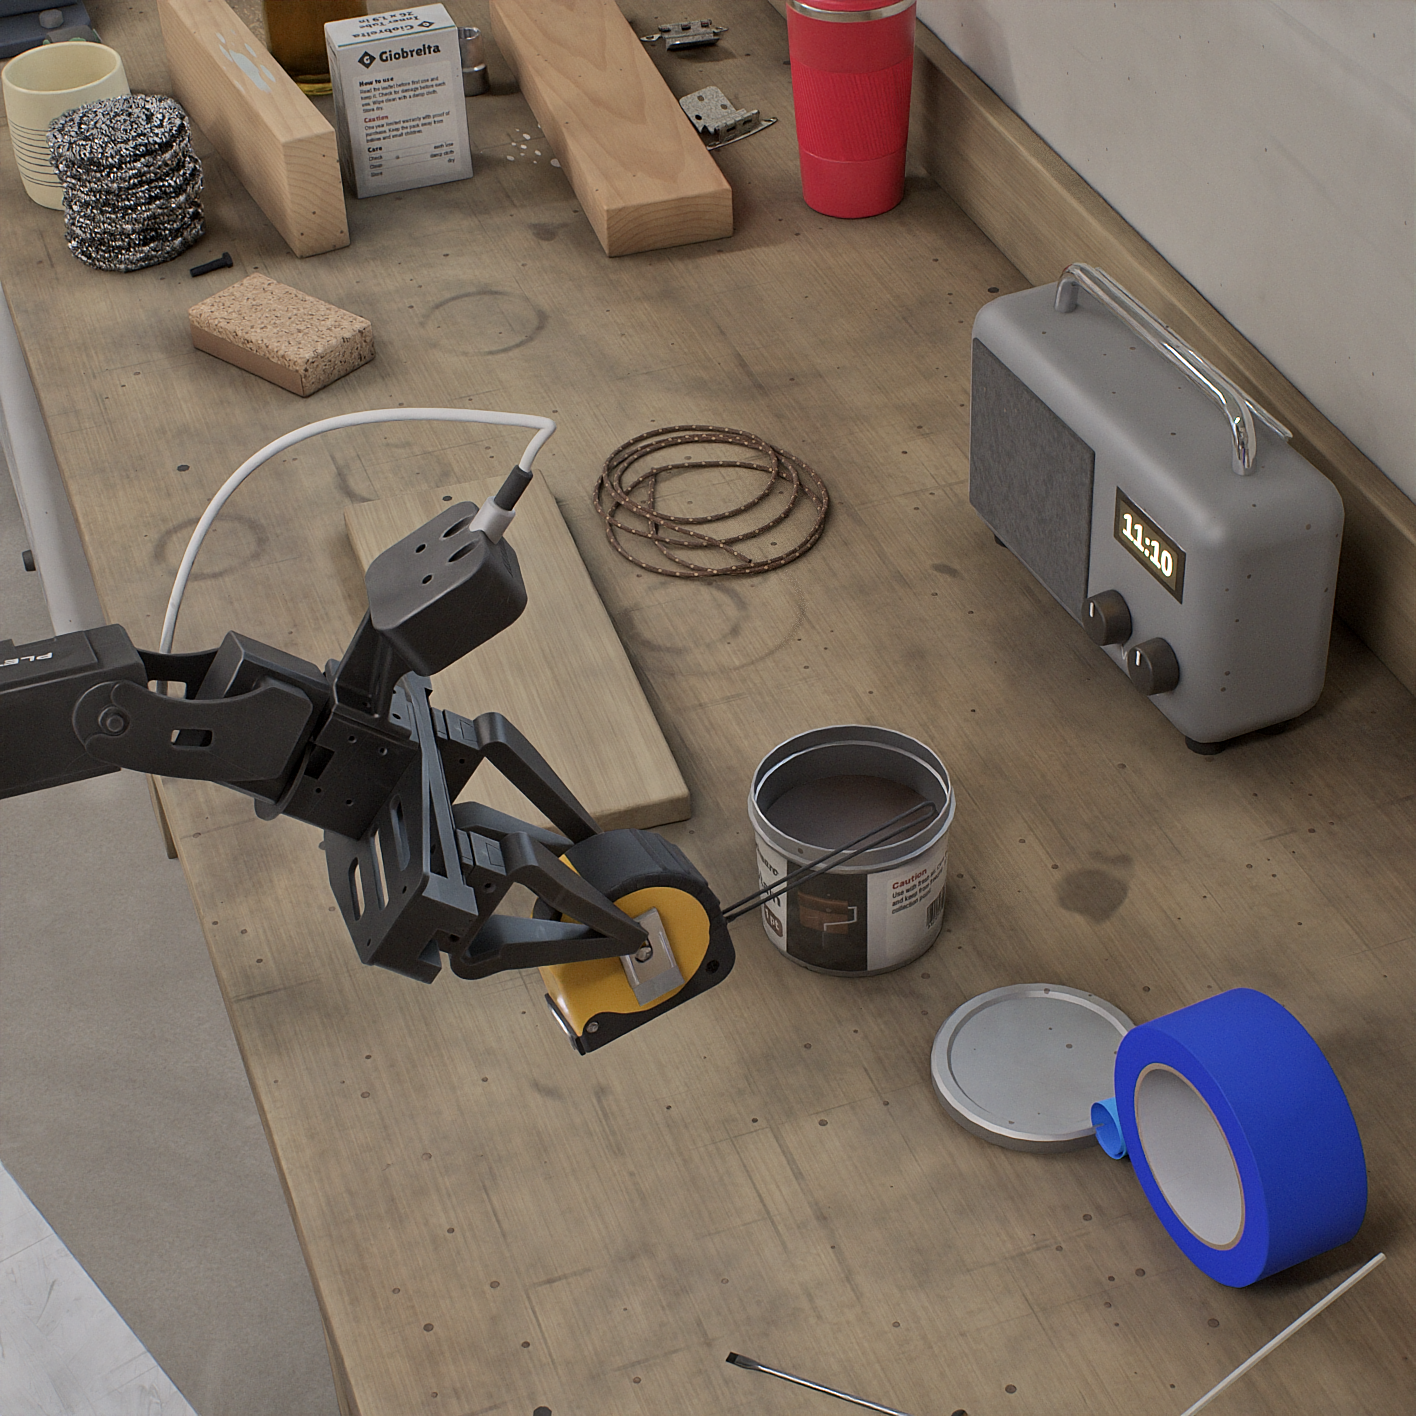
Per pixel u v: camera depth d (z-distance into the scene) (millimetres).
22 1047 2578
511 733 1019
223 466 1687
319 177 1861
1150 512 1370
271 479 1673
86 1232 2395
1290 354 1548
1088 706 1465
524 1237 1192
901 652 1510
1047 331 1470
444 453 1688
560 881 958
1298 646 1387
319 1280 1179
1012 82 1827
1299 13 1446
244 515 1644
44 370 1787
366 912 938
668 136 1928
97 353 1801
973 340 1503
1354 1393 1108
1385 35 1371
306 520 1637
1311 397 1536
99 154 1834
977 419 1527
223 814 1425
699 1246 1184
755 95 2059
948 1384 1121
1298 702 1411
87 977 2650
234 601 1575
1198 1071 1103
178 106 1877
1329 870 1355
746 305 1814
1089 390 1425
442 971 1326
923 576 1565
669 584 1569
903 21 1817
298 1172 1227
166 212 1864
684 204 1862
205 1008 2609
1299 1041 1107
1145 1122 1171
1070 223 1733
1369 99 1400
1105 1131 1214
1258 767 1419
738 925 1342
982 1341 1137
